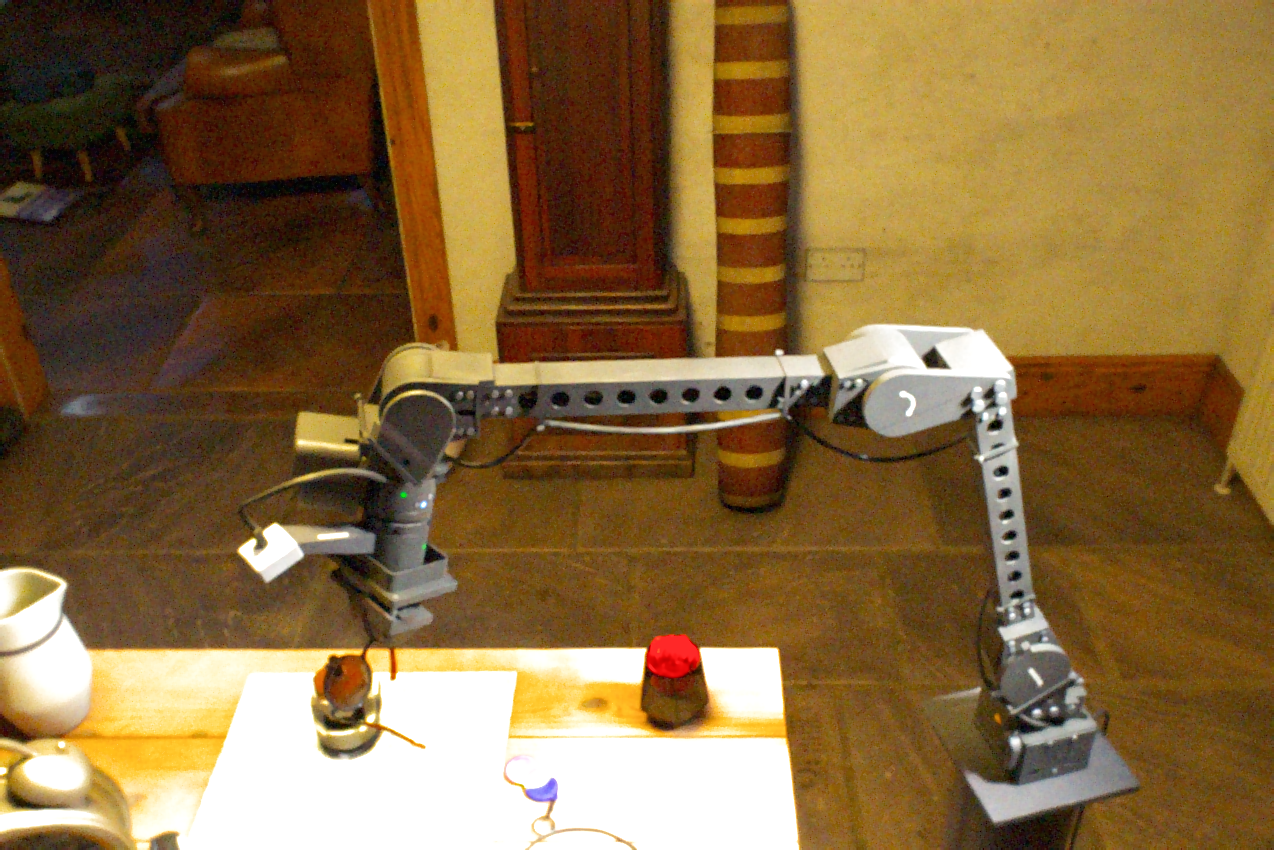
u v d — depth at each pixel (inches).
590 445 119.54
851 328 123.82
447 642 102.57
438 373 37.32
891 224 117.31
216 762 54.68
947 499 117.42
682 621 104.07
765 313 108.20
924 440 125.59
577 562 110.76
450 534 114.37
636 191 106.76
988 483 43.74
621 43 99.50
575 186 106.32
